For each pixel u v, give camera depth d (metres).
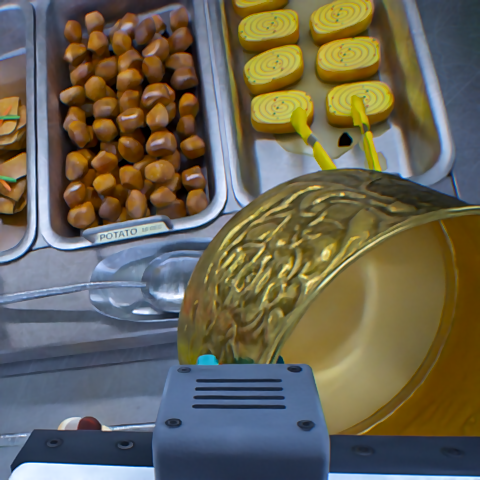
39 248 0.592
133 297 0.539
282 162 0.586
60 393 0.602
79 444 0.151
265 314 0.208
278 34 0.600
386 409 0.312
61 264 0.576
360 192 0.220
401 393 0.310
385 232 0.181
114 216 0.594
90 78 0.626
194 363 0.260
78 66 0.643
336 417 0.320
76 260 0.571
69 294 0.565
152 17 0.653
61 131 0.649
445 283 0.289
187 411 0.115
